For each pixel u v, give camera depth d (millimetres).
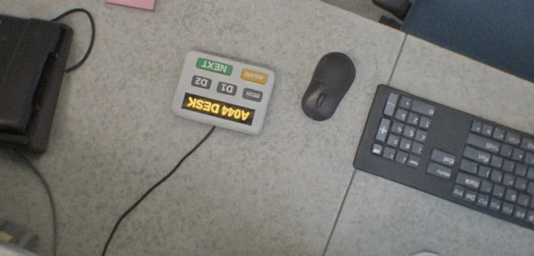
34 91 953
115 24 1052
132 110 1029
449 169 995
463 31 1349
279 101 1031
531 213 984
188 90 1005
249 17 1055
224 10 1057
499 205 986
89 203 1004
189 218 1000
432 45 1048
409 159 998
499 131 1005
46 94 980
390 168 1001
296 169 1013
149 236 996
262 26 1052
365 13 1841
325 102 1000
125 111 1028
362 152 1005
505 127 1013
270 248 993
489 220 1001
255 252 992
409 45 1047
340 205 1005
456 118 1014
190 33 1050
